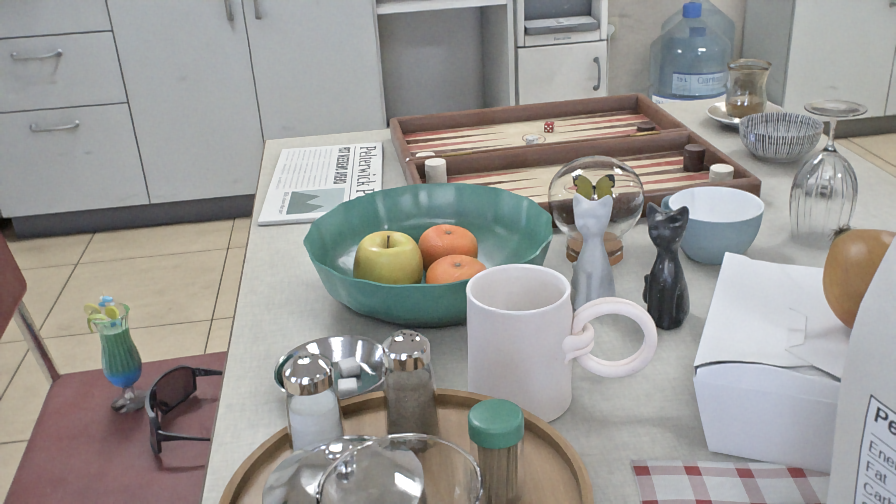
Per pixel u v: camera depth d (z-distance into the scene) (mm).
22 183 2837
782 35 3235
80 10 2643
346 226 944
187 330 2363
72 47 2684
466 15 3357
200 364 1298
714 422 635
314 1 2718
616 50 3522
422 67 3418
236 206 3030
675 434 678
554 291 712
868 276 607
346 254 932
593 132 1310
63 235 2985
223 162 2893
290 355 772
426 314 788
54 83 2721
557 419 703
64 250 2874
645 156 1206
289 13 2723
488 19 3206
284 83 2811
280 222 1083
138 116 2795
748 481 625
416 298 775
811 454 621
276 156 1315
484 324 669
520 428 559
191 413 1189
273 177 1215
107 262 2773
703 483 625
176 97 2786
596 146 1198
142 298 2542
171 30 2700
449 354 798
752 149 1181
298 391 586
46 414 1206
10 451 1931
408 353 602
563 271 932
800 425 609
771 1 3291
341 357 790
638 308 683
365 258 855
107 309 1164
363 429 663
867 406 436
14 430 1999
